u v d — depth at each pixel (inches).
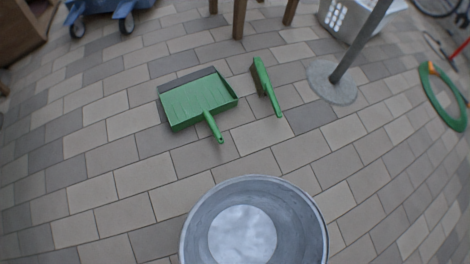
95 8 32.74
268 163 25.74
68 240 20.29
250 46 33.73
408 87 33.02
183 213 22.95
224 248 21.43
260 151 26.33
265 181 15.40
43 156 24.47
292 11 33.52
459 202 23.36
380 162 26.26
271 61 32.52
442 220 22.27
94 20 37.13
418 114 30.44
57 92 29.10
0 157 23.62
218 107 26.64
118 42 33.74
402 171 25.76
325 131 27.85
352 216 23.18
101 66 31.33
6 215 20.03
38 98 28.58
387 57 36.03
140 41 33.75
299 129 27.79
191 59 32.03
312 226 14.87
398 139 27.96
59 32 36.10
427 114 30.68
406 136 28.29
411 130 28.85
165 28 35.23
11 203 20.94
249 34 35.04
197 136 26.81
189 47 33.15
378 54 36.03
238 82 30.46
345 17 31.09
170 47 33.10
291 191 15.20
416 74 35.10
